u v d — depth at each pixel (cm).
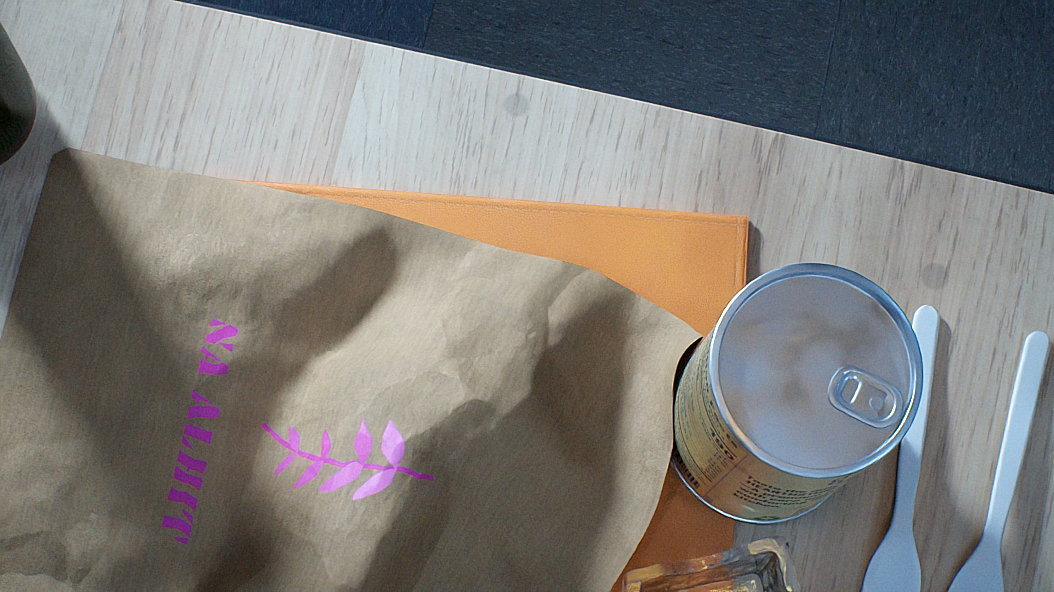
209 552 97.9
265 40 104.2
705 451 93.6
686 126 103.6
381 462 94.9
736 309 89.8
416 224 101.6
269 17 104.5
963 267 102.3
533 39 183.2
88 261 101.0
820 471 88.5
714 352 89.2
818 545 99.1
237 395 99.1
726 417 88.7
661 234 102.0
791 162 103.3
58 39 104.0
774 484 91.1
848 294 90.7
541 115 103.6
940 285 102.1
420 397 96.3
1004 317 101.8
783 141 103.6
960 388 100.9
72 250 101.2
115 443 98.3
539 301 99.2
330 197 102.1
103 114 103.2
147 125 103.1
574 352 99.0
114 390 99.0
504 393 97.1
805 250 102.3
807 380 89.8
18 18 104.2
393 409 96.1
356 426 96.2
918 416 100.0
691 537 98.7
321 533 94.4
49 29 104.1
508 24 183.5
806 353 90.0
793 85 182.7
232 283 99.7
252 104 103.4
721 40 183.5
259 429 99.2
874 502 99.6
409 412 96.0
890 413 89.6
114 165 102.3
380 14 183.5
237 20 104.4
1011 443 99.8
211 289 99.7
